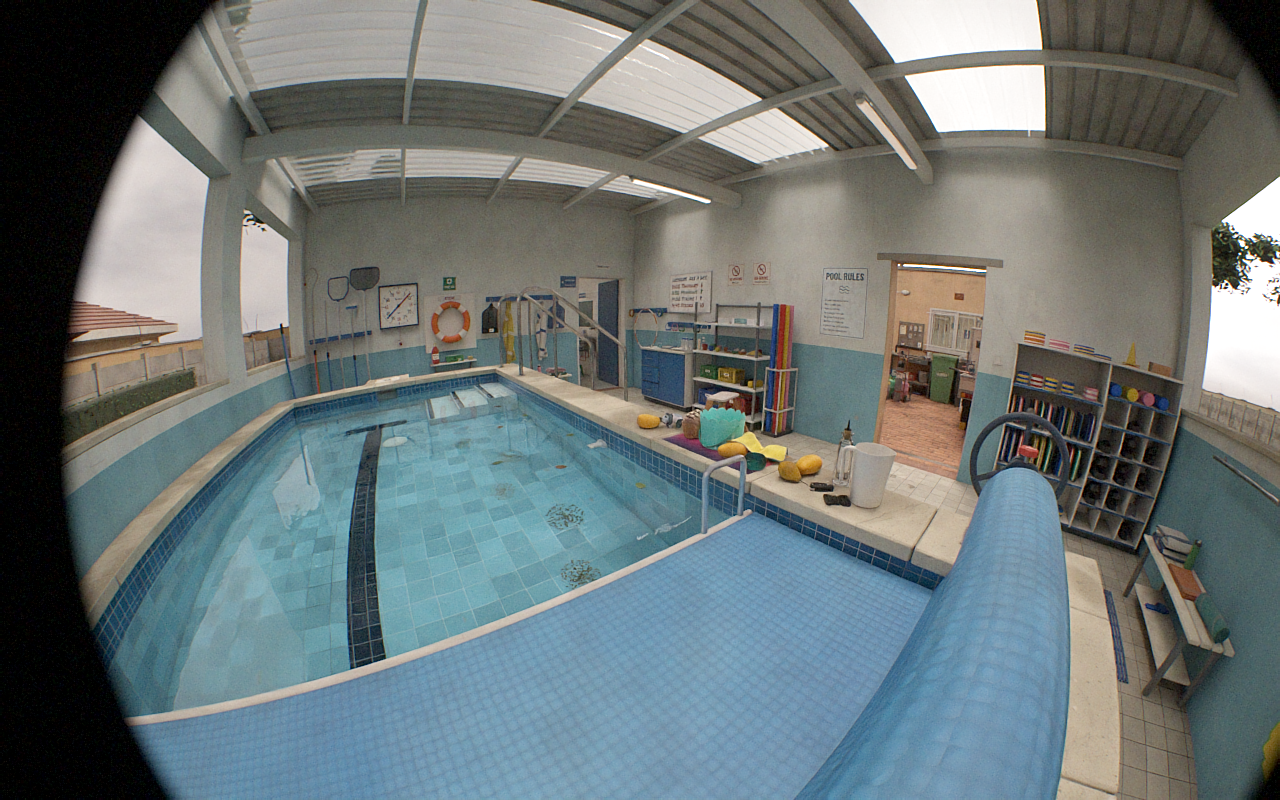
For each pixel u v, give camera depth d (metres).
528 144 2.554
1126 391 1.747
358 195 2.816
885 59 1.590
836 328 4.002
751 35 1.565
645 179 3.520
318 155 1.630
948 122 2.166
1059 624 0.237
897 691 0.251
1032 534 0.374
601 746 0.436
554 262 5.466
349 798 0.203
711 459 1.362
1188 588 0.758
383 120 1.671
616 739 0.452
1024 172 2.143
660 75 2.066
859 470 1.012
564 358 6.053
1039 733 0.141
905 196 3.067
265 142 0.900
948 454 4.040
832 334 4.054
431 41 1.083
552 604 0.740
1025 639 0.220
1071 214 1.951
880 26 1.299
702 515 1.048
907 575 0.861
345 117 1.372
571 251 5.617
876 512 0.999
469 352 4.864
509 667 0.551
